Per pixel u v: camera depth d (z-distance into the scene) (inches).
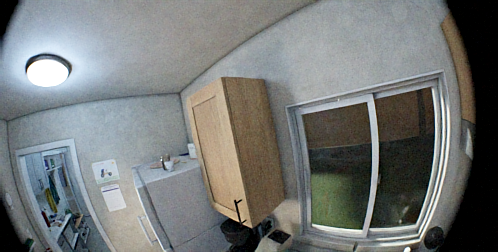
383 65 14.66
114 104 49.89
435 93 7.82
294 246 30.47
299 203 30.15
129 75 36.67
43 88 17.26
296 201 30.74
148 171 39.43
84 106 40.73
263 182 28.52
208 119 30.82
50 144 27.36
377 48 14.74
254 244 35.83
